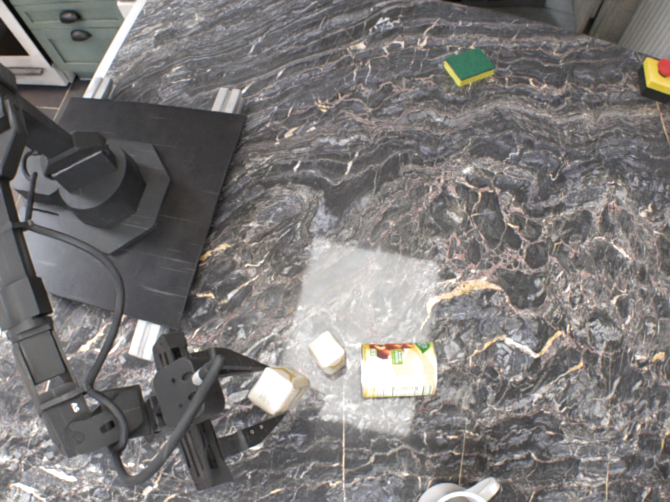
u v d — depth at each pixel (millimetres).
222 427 735
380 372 676
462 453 701
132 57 984
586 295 765
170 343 469
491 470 689
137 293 763
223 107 881
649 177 826
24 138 409
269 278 807
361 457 710
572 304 762
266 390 508
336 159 870
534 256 792
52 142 599
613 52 926
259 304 794
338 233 825
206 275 815
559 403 713
